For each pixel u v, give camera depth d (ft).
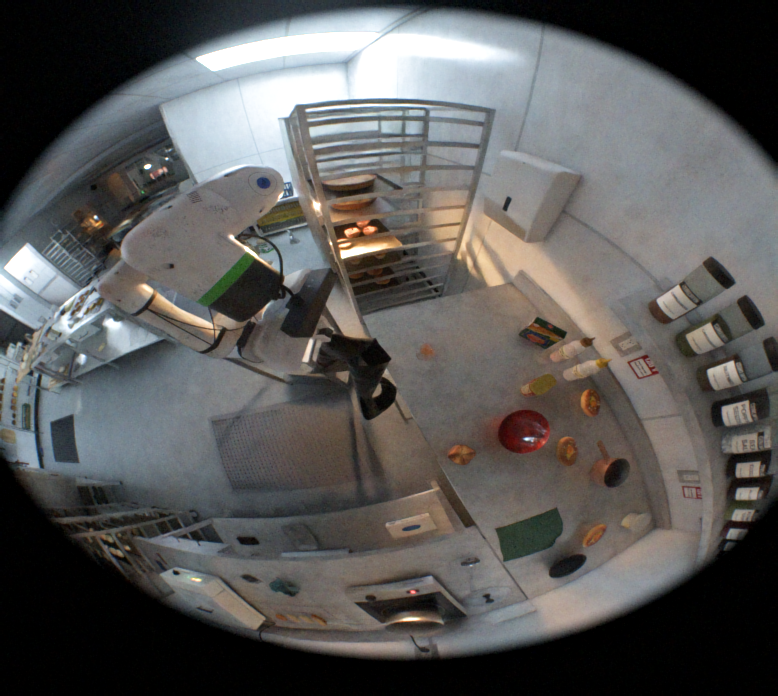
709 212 0.571
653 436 1.592
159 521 1.575
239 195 0.594
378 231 3.988
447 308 2.987
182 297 6.735
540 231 2.190
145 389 4.684
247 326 0.825
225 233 0.633
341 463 4.180
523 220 2.086
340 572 1.080
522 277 3.010
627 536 1.005
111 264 9.042
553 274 2.540
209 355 2.030
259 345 0.817
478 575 1.042
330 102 1.004
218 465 3.819
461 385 2.424
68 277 5.795
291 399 4.953
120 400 4.307
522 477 1.824
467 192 3.119
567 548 1.136
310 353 2.807
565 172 1.338
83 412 3.602
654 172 0.757
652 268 1.328
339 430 4.574
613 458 1.680
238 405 4.770
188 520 2.577
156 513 2.154
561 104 0.806
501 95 1.142
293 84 2.615
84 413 3.596
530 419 2.113
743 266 0.513
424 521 2.797
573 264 2.181
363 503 3.650
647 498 1.343
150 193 10.643
